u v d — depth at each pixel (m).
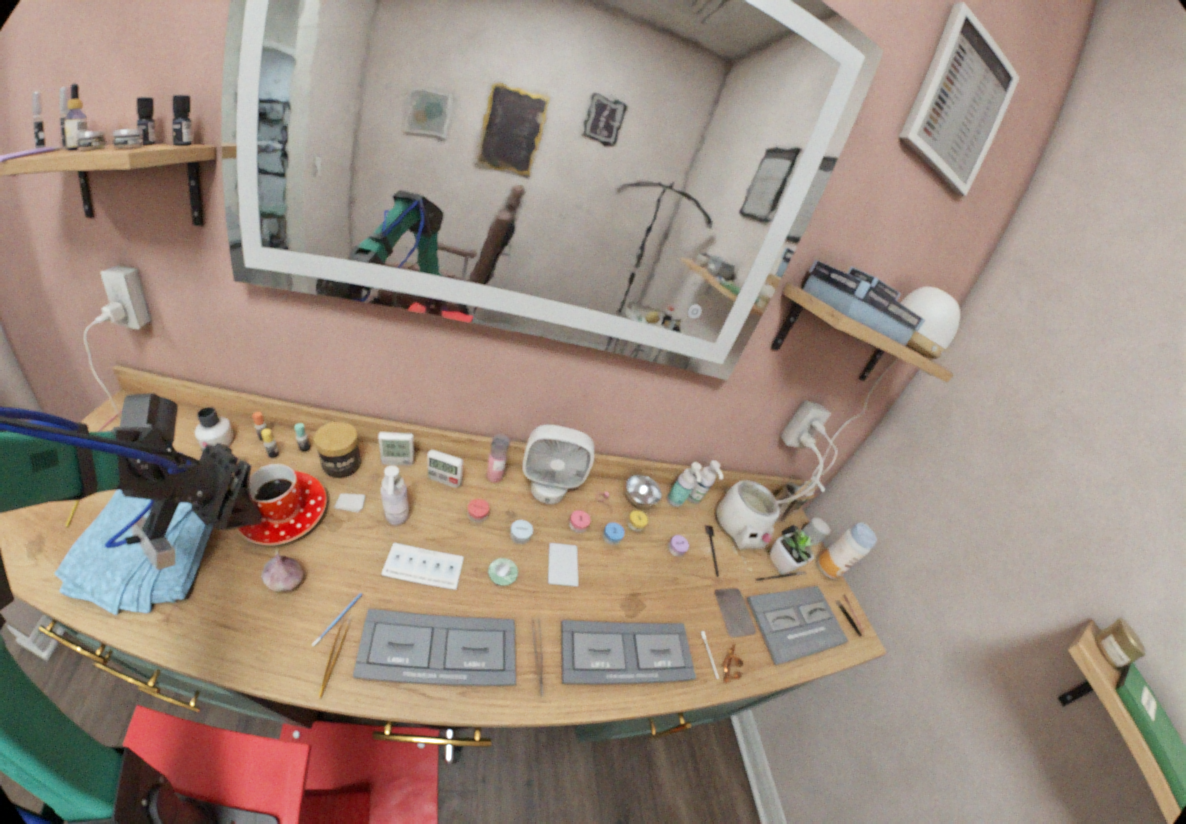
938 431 0.693
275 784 0.214
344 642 0.378
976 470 0.590
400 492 0.517
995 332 0.577
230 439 0.526
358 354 0.571
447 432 0.688
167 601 0.297
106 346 0.438
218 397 0.551
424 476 0.653
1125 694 0.166
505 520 0.635
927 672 0.566
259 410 0.586
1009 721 0.366
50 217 0.263
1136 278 0.291
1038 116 0.382
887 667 0.661
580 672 0.443
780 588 0.679
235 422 0.571
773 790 0.804
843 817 0.576
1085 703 0.257
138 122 0.236
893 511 0.772
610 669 0.457
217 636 0.305
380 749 0.711
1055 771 0.244
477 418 0.689
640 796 0.802
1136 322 0.298
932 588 0.623
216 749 0.209
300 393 0.597
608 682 0.441
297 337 0.531
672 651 0.501
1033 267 0.489
